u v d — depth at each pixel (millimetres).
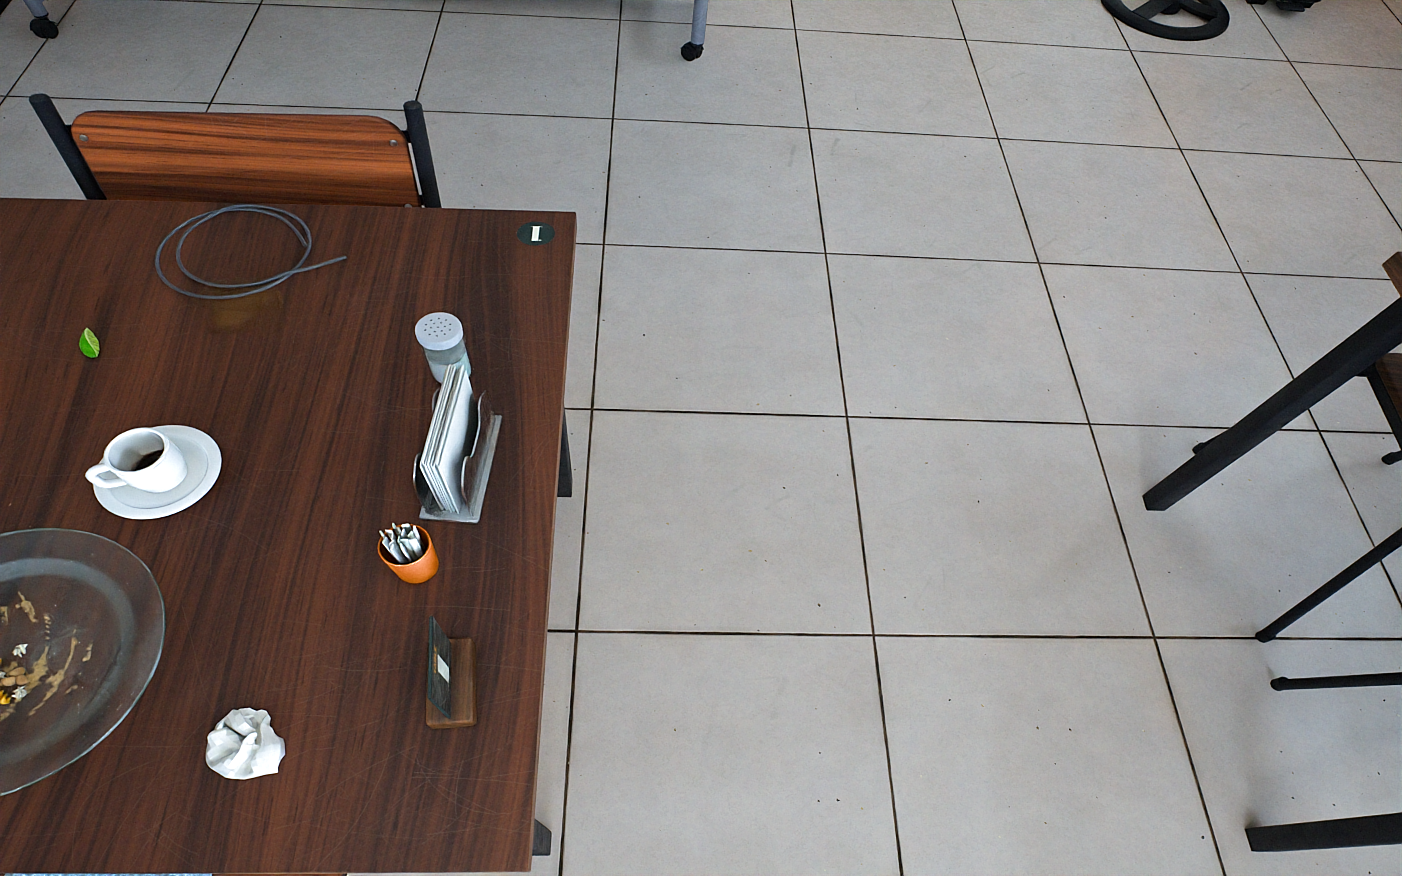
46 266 968
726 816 1369
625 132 2283
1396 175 2393
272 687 726
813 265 2052
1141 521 1715
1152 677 1536
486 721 722
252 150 1059
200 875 881
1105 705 1503
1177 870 1359
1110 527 1703
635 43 2512
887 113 2398
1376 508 1765
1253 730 1492
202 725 706
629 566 1599
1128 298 2056
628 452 1735
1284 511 1748
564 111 2318
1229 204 2274
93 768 682
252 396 887
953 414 1834
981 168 2290
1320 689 1541
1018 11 2741
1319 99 2577
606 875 1312
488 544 811
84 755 687
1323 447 1844
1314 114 2531
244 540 799
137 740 696
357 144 1059
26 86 2256
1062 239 2156
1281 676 1550
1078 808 1404
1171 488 1648
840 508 1692
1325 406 1908
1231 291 2092
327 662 741
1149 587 1635
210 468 823
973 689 1506
